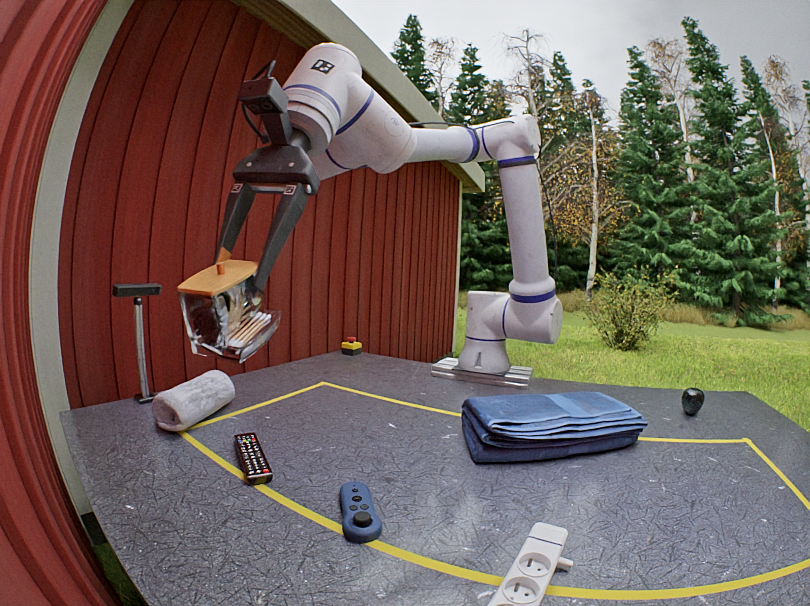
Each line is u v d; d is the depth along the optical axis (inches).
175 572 8.90
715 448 20.44
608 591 9.62
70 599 2.02
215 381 27.96
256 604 8.85
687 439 23.47
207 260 49.49
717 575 7.62
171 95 37.00
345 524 14.84
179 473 16.96
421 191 125.68
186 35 35.22
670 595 7.91
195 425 24.45
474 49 512.91
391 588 11.26
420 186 125.17
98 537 24.90
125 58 26.80
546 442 23.20
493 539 14.86
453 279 167.45
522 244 37.79
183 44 35.45
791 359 143.23
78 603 2.35
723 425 24.48
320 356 56.30
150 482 14.85
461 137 33.70
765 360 146.15
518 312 41.13
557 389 42.39
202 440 22.23
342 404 34.89
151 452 18.24
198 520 13.18
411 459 24.08
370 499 17.43
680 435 24.61
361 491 18.13
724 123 276.40
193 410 23.27
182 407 22.07
